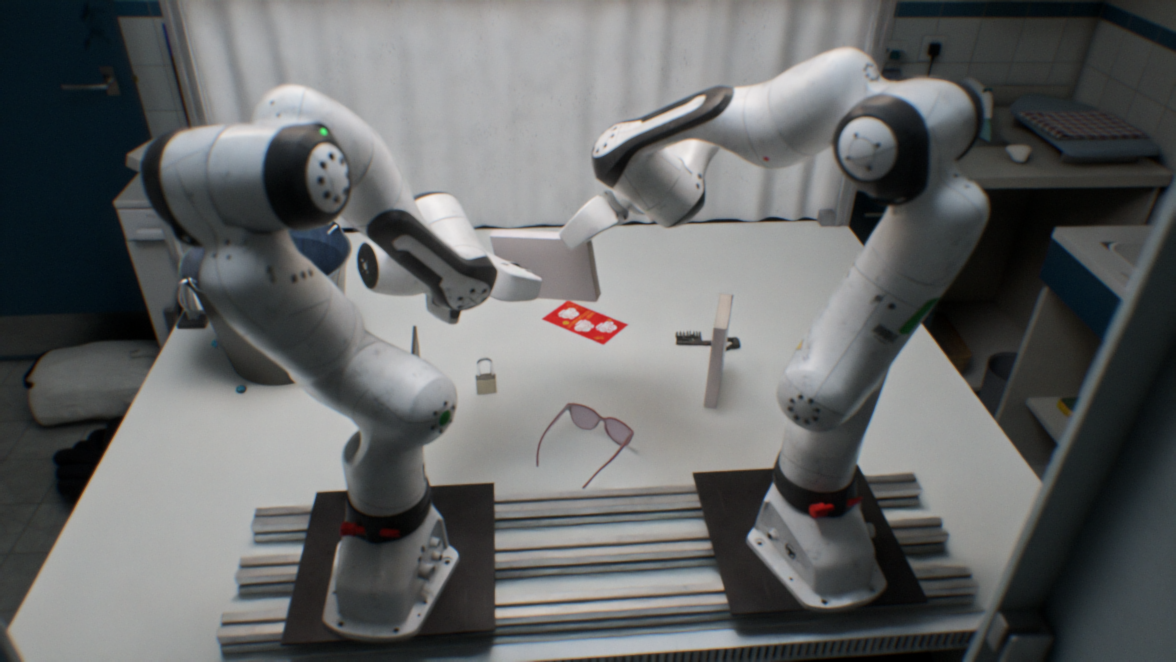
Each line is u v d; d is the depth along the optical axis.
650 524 1.424
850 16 2.078
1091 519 0.739
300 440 1.580
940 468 1.550
